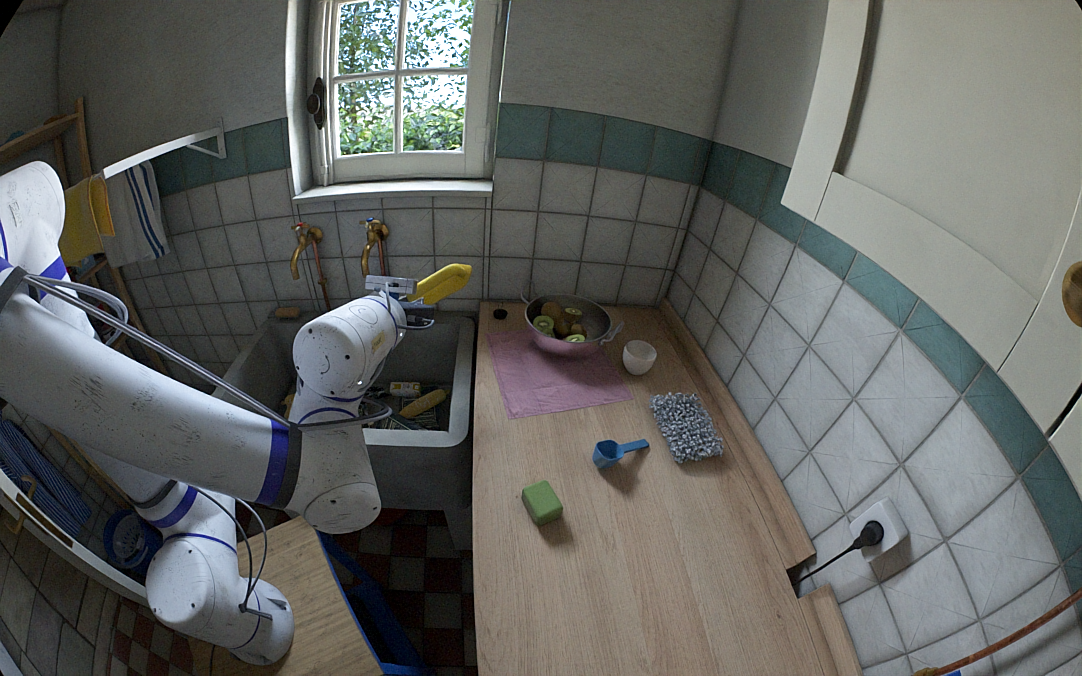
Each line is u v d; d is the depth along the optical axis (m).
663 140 0.852
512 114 0.775
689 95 0.765
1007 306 0.087
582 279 1.123
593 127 0.819
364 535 1.270
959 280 0.124
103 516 0.606
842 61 0.173
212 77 0.483
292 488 0.290
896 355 0.383
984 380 0.223
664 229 1.037
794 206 0.283
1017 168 0.059
